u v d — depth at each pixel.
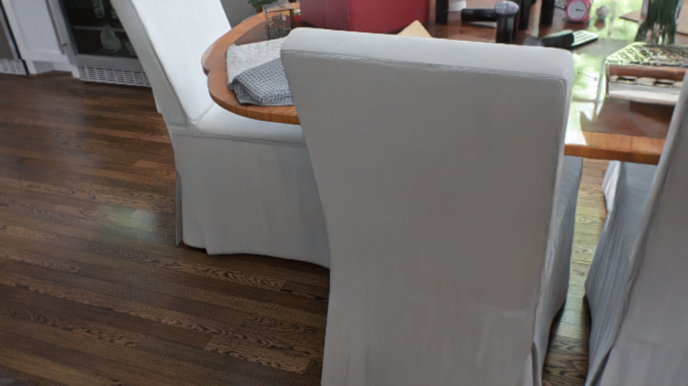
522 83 0.882
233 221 2.028
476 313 1.301
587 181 2.389
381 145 1.080
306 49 1.003
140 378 1.687
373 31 1.646
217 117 1.930
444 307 1.328
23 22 3.520
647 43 1.279
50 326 1.881
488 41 1.582
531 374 1.338
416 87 0.958
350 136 1.097
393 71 0.955
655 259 1.088
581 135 1.132
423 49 0.945
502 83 0.895
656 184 0.999
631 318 1.199
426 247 1.238
